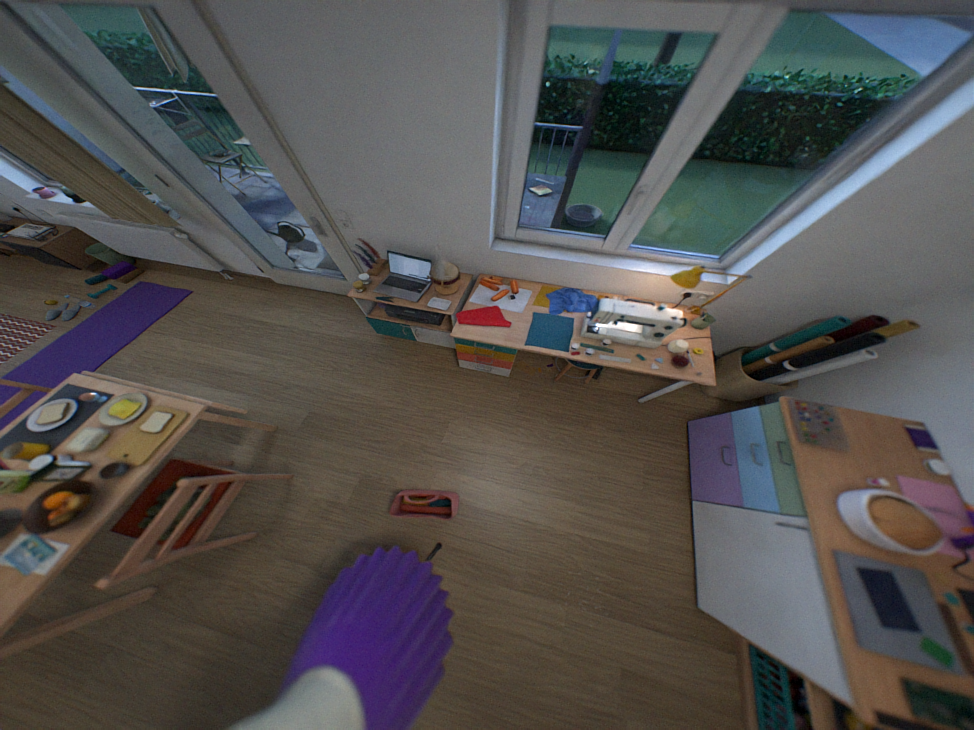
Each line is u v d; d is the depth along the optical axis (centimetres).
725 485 162.7
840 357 157.4
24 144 169.0
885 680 90.1
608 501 189.3
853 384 168.6
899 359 152.0
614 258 180.6
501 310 189.8
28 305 285.2
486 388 234.4
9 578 113.8
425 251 202.6
